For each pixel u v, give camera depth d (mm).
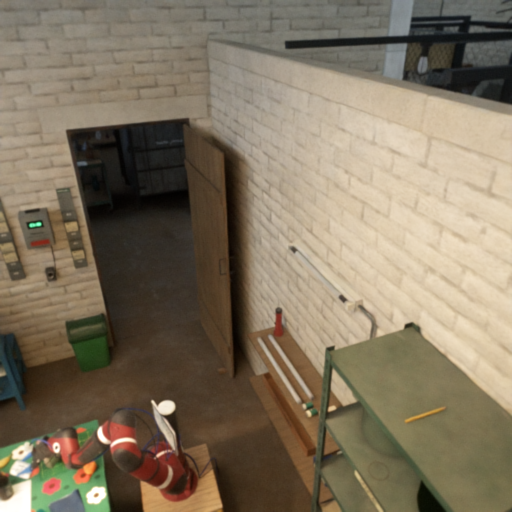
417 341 1657
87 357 3937
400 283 1775
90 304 4010
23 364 3978
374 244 1882
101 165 6459
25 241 3401
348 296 2083
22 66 2991
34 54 2988
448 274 1515
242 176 3229
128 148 6479
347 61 3865
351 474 1878
